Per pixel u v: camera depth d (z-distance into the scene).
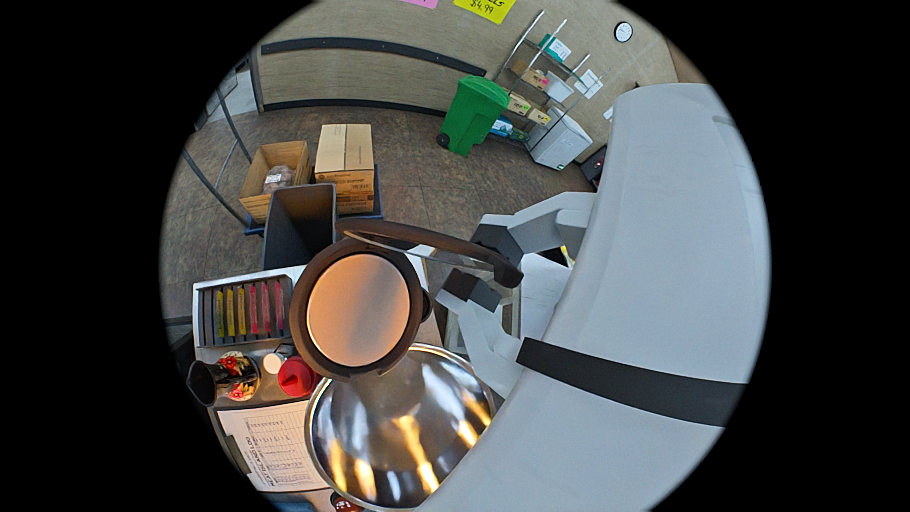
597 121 2.609
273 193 0.531
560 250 1.832
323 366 0.064
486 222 0.074
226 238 0.755
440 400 0.303
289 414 0.226
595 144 3.273
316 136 1.309
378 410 0.306
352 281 0.083
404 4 0.714
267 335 0.245
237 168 0.869
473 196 1.868
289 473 0.163
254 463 0.128
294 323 0.056
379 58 1.200
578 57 1.419
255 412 0.187
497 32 1.156
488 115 1.523
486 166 2.162
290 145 0.781
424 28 1.015
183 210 0.521
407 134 1.799
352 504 0.175
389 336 0.102
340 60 1.051
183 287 0.473
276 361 0.188
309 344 0.062
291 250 0.708
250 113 0.982
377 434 0.243
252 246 0.857
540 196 2.470
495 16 0.966
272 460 0.158
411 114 1.963
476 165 2.084
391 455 0.202
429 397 0.337
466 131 1.753
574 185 3.302
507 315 1.564
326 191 0.682
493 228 0.070
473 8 0.867
